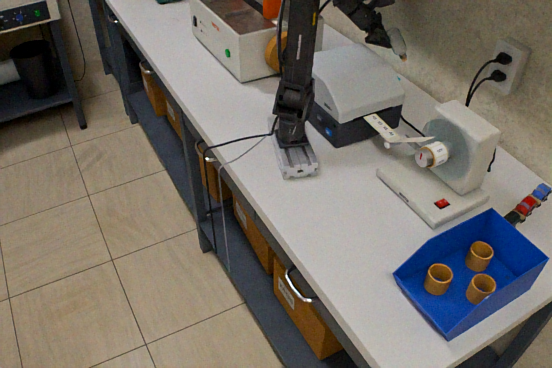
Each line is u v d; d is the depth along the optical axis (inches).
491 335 32.17
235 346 67.43
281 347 59.01
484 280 34.29
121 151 99.38
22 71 93.31
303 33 38.82
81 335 67.78
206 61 59.93
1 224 83.51
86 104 112.56
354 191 42.80
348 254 37.55
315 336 55.94
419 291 34.80
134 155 98.44
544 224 40.03
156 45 63.31
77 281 74.90
